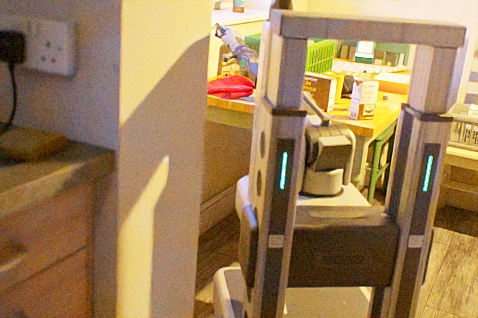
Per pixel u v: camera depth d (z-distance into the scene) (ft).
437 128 4.669
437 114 4.657
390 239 4.951
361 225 4.924
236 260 8.637
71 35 3.345
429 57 4.591
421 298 8.052
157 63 3.635
